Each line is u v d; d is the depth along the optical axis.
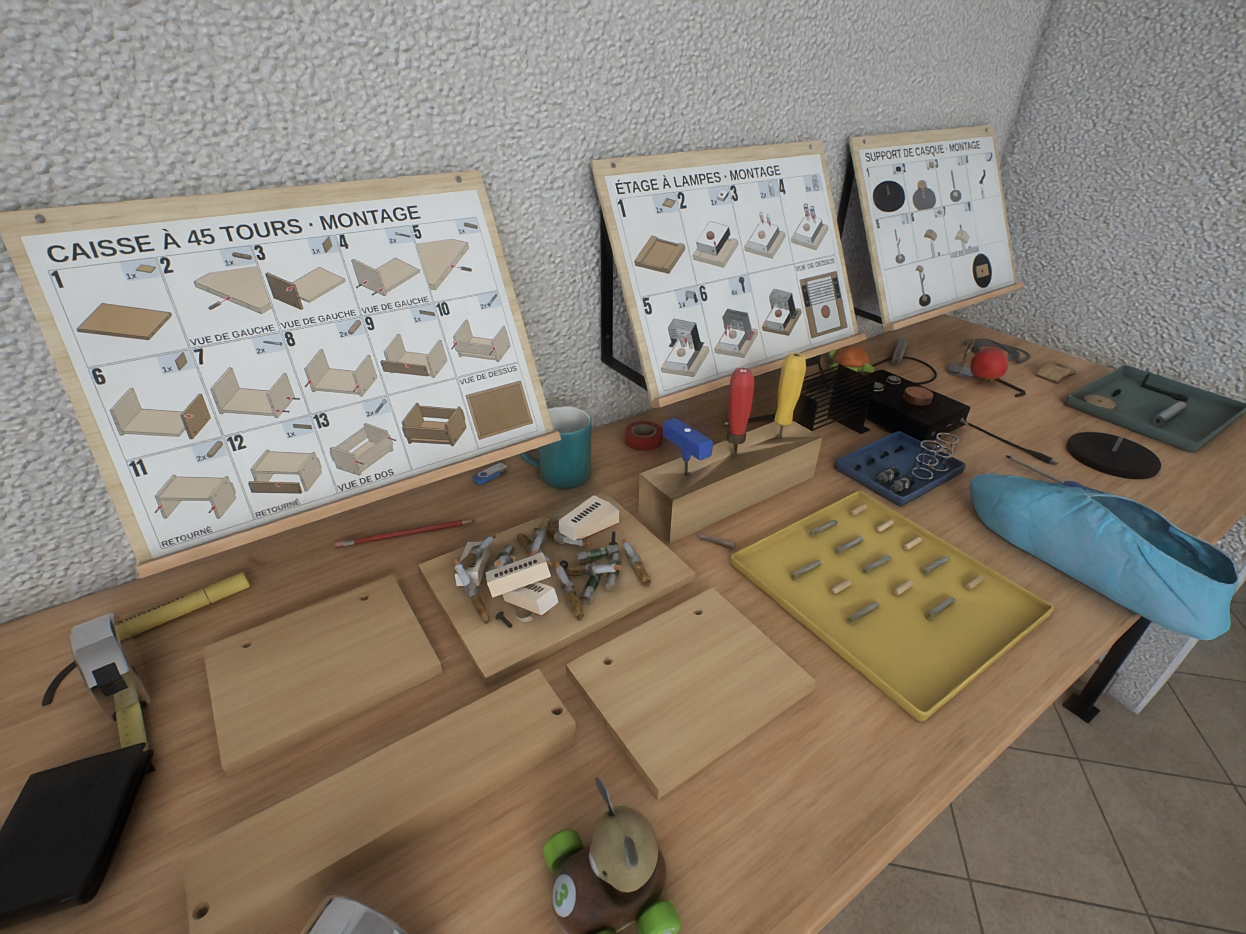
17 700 0.607
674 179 0.878
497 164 0.762
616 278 0.939
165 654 0.655
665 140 0.877
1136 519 0.763
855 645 0.672
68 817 0.493
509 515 0.855
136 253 0.578
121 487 0.576
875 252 1.096
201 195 0.602
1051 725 1.469
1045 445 1.024
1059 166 1.290
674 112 0.865
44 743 0.571
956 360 1.302
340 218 0.664
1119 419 1.076
